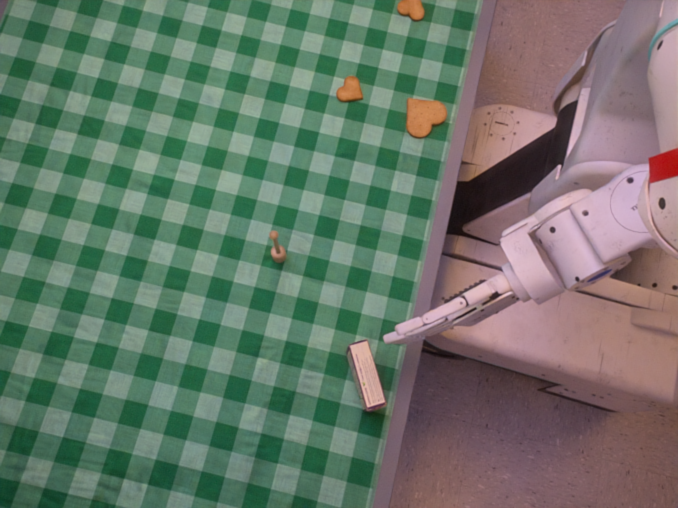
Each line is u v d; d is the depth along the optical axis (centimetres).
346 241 99.0
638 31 64.3
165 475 90.6
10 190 100.3
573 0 191.9
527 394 164.5
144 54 106.1
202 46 106.7
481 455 160.8
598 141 81.8
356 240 99.1
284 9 108.5
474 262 134.5
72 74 105.1
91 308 96.0
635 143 80.7
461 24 108.2
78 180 100.8
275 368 94.2
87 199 100.1
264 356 94.6
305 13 108.4
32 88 104.4
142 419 92.3
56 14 107.6
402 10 107.8
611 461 161.0
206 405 92.9
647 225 57.6
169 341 95.0
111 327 95.4
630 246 72.2
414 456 160.5
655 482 160.0
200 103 104.2
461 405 163.6
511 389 164.7
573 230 76.9
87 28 107.1
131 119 103.4
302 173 101.6
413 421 162.5
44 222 99.1
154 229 99.1
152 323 95.6
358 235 99.3
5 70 105.0
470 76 106.1
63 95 104.2
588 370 128.6
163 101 104.2
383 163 102.2
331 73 105.8
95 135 102.6
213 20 107.8
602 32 90.3
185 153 102.1
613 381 128.5
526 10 191.0
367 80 105.6
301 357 94.6
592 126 81.1
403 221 99.9
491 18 108.7
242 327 95.6
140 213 99.7
